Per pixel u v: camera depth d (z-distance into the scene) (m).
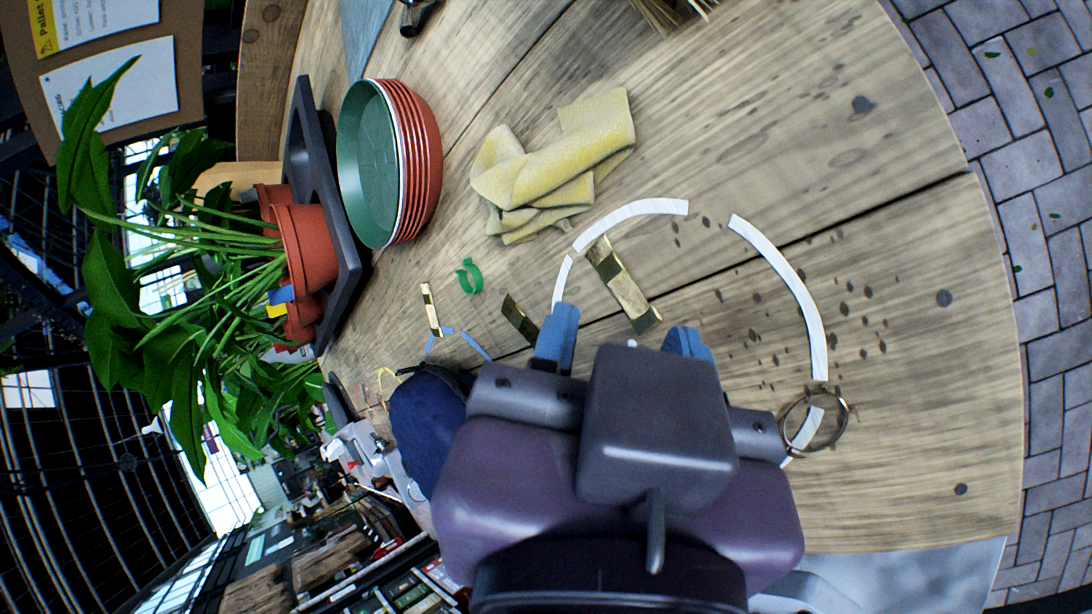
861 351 0.146
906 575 0.264
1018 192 0.423
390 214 0.347
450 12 0.253
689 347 0.151
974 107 0.441
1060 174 0.329
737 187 0.166
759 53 0.136
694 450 0.073
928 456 0.129
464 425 0.098
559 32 0.199
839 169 0.132
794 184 0.147
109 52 0.263
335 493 8.785
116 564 3.788
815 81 0.125
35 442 2.731
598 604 0.061
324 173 0.414
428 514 3.981
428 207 0.321
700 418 0.080
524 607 0.068
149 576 4.676
